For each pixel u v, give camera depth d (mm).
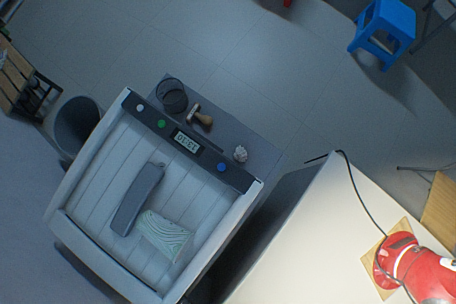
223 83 1587
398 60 1650
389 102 1602
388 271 675
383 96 1606
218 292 950
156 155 608
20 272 405
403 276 580
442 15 1761
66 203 583
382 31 1680
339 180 775
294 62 1616
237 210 567
